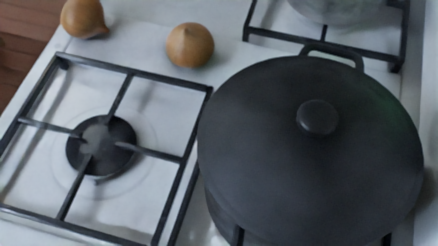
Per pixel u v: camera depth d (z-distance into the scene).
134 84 0.657
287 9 0.738
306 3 0.651
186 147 0.559
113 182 0.570
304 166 0.385
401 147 0.407
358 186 0.380
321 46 0.505
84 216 0.550
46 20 1.925
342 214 0.372
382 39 0.702
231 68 0.657
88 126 0.593
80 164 0.564
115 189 0.565
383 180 0.385
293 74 0.445
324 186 0.378
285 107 0.417
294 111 0.414
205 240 0.533
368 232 0.373
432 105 0.521
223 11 0.737
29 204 0.558
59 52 0.643
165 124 0.620
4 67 1.787
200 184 0.572
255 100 0.427
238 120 0.417
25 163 0.589
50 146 0.603
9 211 0.516
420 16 0.712
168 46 0.625
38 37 1.873
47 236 0.525
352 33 0.709
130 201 0.560
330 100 0.422
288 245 0.370
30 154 0.596
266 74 0.451
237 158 0.397
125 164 0.566
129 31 0.698
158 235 0.500
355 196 0.376
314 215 0.371
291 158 0.389
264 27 0.717
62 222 0.508
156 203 0.558
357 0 0.619
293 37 0.657
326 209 0.372
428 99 0.540
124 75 0.663
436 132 0.488
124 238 0.499
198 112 0.630
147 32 0.697
